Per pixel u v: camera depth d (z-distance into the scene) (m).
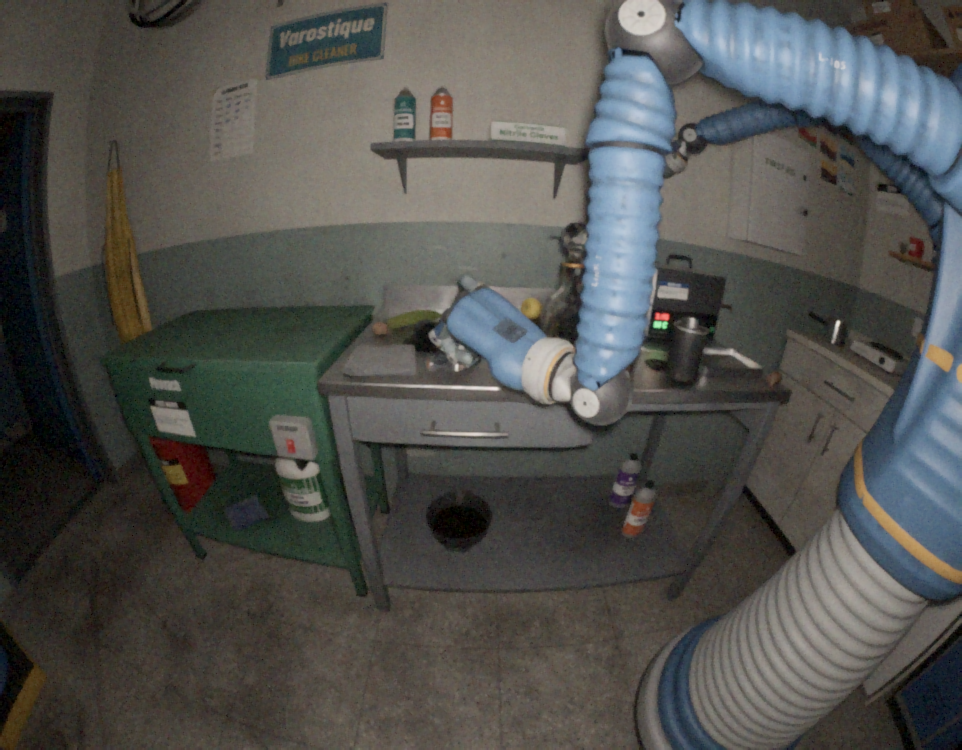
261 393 0.753
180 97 0.871
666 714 0.535
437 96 0.845
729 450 1.451
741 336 1.224
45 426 1.187
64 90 0.589
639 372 0.745
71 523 0.981
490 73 0.906
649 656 0.833
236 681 0.685
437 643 0.937
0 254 0.752
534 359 0.451
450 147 0.860
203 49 0.795
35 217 0.741
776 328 1.201
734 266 1.115
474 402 0.699
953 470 0.128
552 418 0.710
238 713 0.589
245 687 0.677
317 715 0.657
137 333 1.240
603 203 0.317
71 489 1.175
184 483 1.258
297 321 0.996
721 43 0.171
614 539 1.130
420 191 1.069
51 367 1.011
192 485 1.288
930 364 0.190
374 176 1.049
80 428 1.171
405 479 1.437
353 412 0.715
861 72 0.094
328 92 0.926
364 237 1.129
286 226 1.110
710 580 1.064
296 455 0.777
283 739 0.558
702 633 0.686
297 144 0.996
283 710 0.644
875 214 0.879
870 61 0.080
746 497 1.462
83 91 0.709
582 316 0.380
